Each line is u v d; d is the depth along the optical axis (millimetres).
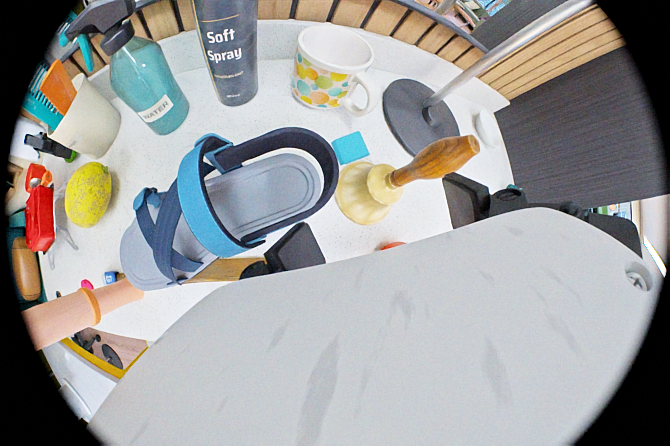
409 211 260
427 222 268
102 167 104
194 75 182
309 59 147
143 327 129
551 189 285
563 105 189
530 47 138
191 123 181
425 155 118
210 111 190
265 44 187
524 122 325
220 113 194
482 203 53
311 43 175
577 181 203
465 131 334
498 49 120
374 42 211
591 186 163
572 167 212
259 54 203
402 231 253
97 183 94
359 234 233
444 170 110
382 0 138
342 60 210
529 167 344
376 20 175
